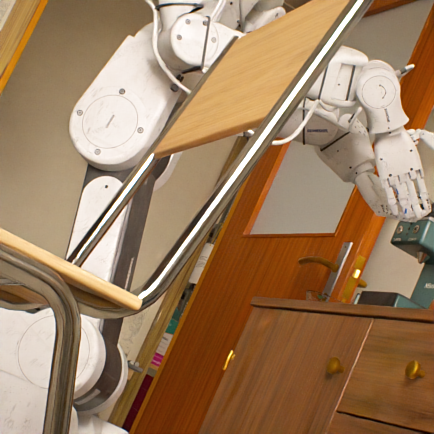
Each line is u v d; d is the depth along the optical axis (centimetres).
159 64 219.4
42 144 599.7
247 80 114.5
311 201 373.0
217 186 96.3
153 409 395.4
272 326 278.9
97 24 612.5
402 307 248.4
